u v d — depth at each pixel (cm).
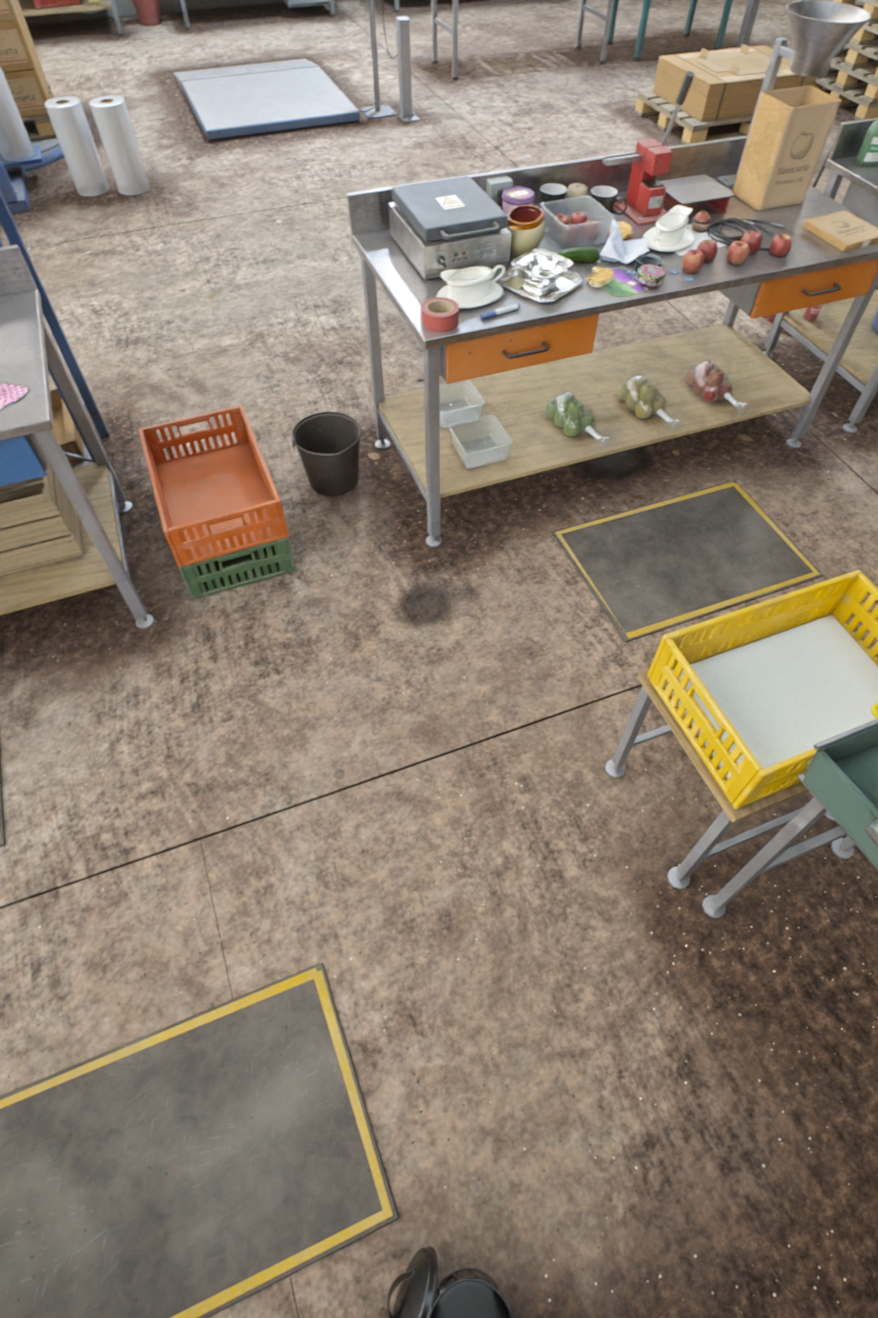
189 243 433.5
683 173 276.6
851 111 590.8
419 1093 174.7
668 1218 160.8
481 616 263.5
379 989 188.6
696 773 227.1
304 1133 168.9
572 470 312.3
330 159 512.6
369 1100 173.7
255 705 239.8
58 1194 161.2
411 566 277.6
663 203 267.0
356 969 191.5
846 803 132.7
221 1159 165.6
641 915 200.8
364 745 231.5
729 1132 170.6
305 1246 156.6
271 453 316.5
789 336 380.4
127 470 308.9
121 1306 150.2
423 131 547.4
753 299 248.1
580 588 272.2
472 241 224.2
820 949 195.8
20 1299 150.5
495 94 600.2
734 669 184.0
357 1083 175.2
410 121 559.8
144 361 358.0
